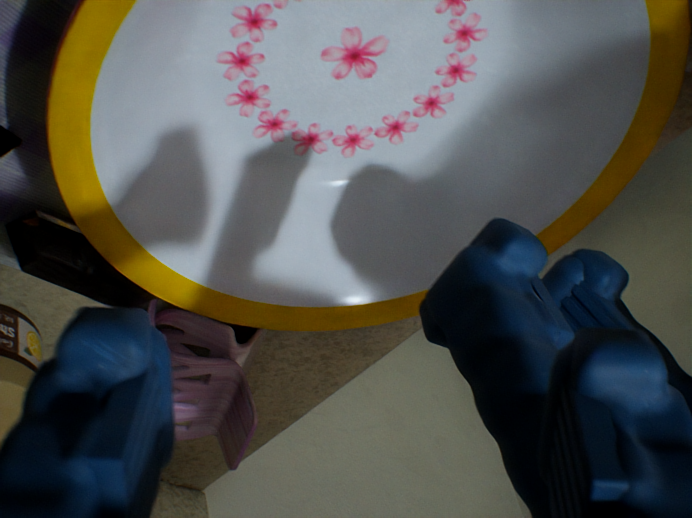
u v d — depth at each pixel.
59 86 0.314
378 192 0.428
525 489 0.229
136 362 0.179
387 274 0.428
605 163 0.397
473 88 0.406
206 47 0.365
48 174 0.407
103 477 0.160
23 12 0.351
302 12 0.363
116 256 0.373
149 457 0.179
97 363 0.178
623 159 0.394
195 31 0.358
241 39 0.366
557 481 0.184
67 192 0.346
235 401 0.476
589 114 0.390
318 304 0.423
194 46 0.363
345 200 0.426
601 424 0.171
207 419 0.494
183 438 0.502
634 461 0.162
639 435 0.172
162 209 0.380
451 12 0.377
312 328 0.428
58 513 0.150
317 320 0.425
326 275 0.424
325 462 0.745
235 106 0.388
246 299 0.410
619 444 0.166
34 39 0.360
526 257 0.274
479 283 0.267
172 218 0.385
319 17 0.366
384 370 0.887
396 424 0.847
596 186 0.403
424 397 0.908
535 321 0.258
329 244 0.425
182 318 0.475
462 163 0.422
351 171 0.425
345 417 0.800
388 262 0.429
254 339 0.487
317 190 0.423
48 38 0.360
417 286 0.429
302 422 0.755
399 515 0.770
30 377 0.443
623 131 0.386
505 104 0.408
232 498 0.651
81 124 0.328
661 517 0.154
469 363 0.259
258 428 0.576
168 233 0.384
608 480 0.158
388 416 0.845
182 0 0.331
